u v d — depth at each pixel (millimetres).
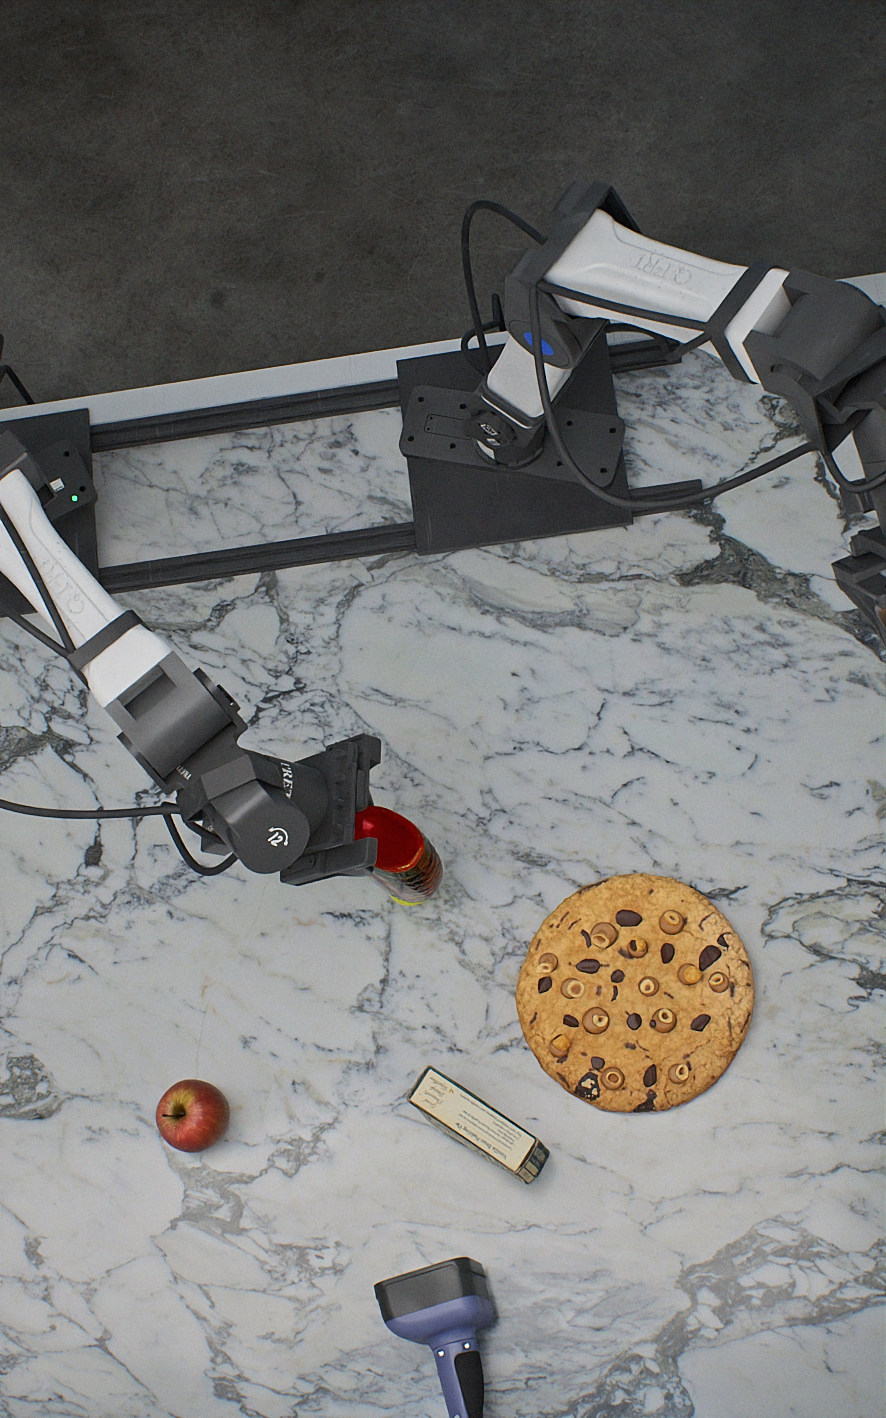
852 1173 1908
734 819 2014
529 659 2085
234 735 1731
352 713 2089
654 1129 1939
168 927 2047
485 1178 1944
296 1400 1906
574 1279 1909
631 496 2101
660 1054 1932
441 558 2126
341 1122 1974
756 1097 1937
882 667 2041
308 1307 1928
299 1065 1994
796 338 1544
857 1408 1850
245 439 2190
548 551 2115
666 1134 1936
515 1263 1918
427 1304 1847
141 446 2201
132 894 2061
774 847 2002
